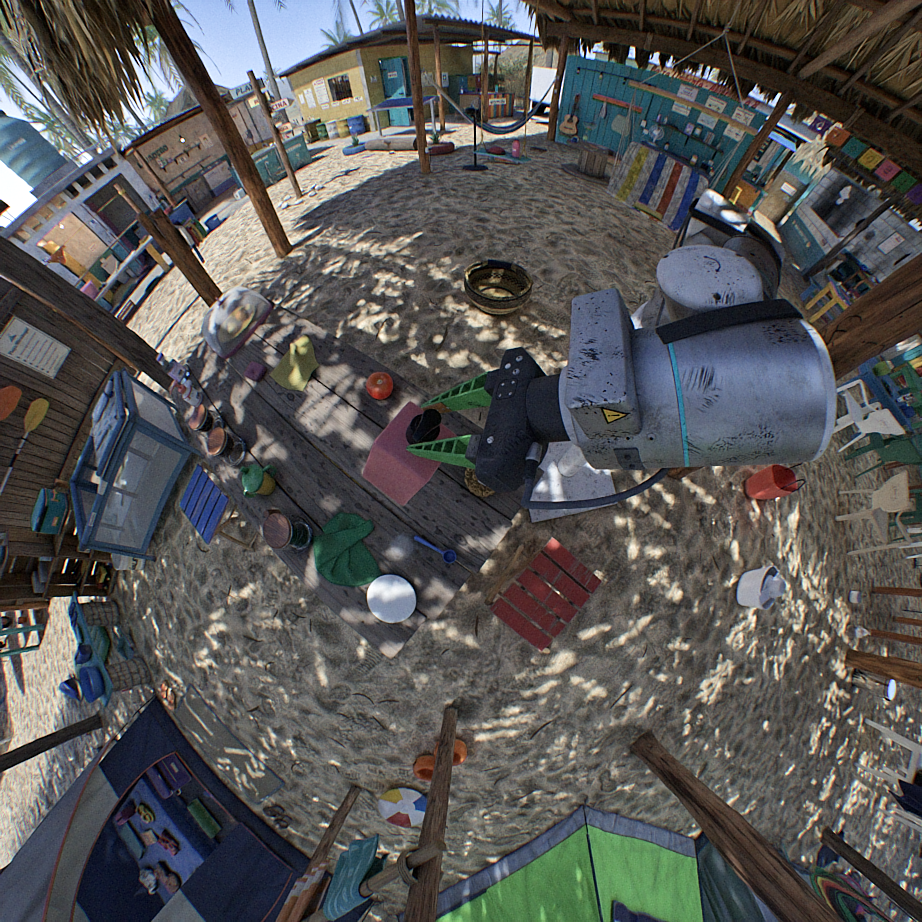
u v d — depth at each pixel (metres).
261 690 1.255
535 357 1.746
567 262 2.001
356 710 1.249
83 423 1.444
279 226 1.839
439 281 1.947
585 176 2.622
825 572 1.183
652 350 0.151
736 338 0.111
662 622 1.316
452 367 1.741
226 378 0.940
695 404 0.135
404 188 2.495
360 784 1.064
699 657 1.212
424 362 1.761
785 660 1.041
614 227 2.219
